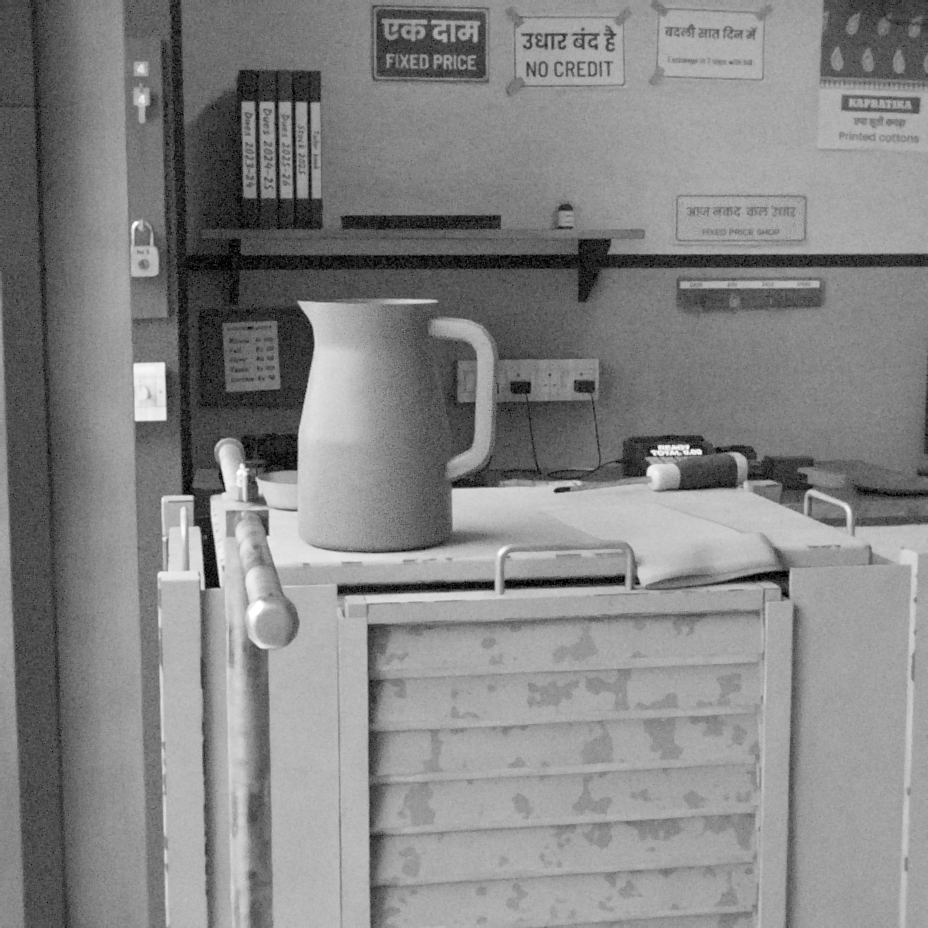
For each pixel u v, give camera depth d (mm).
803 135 3579
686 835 1294
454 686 1249
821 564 1320
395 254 3463
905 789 1313
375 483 1276
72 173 1600
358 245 3448
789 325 3628
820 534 1368
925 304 3675
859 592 1288
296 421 3473
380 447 1274
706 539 1306
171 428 2619
